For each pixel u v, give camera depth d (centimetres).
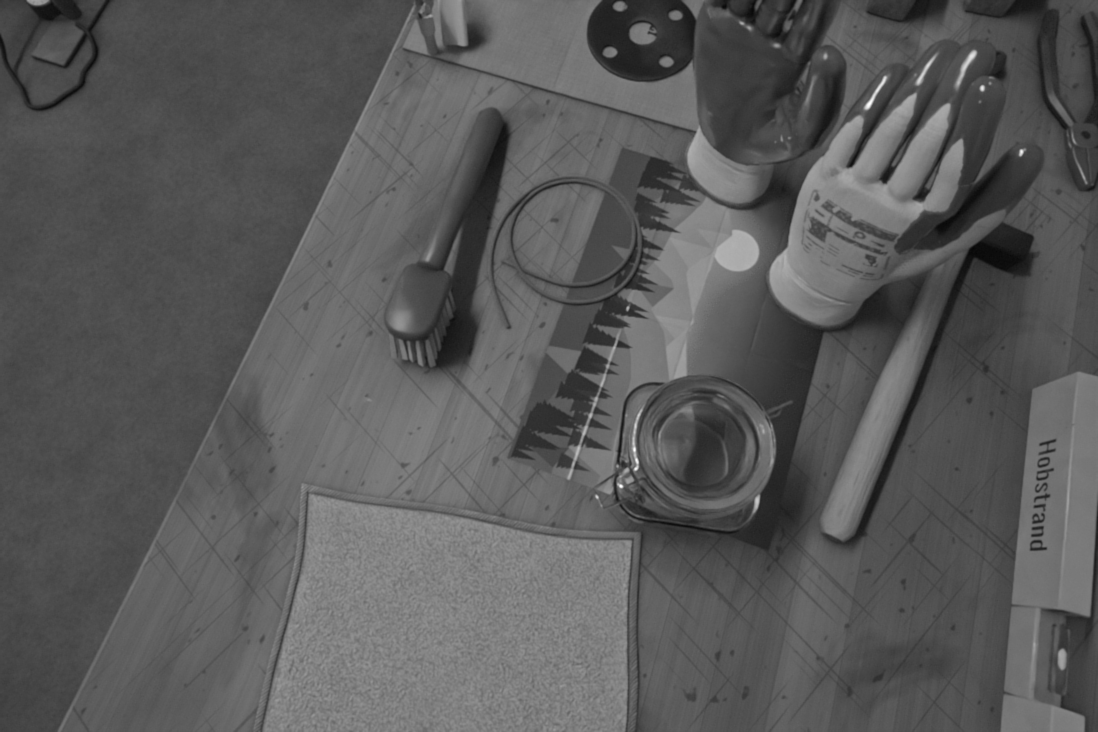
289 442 55.4
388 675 50.2
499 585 52.0
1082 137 62.0
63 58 170.3
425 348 55.4
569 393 56.4
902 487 54.3
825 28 42.9
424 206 61.4
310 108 167.8
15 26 174.4
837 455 55.0
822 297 54.1
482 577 52.1
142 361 149.5
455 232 56.2
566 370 57.0
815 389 56.5
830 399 56.3
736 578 52.3
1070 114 62.7
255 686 50.3
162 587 52.2
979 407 56.1
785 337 57.8
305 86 169.6
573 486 54.3
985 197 42.1
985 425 55.7
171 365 149.2
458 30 63.7
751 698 50.0
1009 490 54.2
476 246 60.3
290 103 168.2
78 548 138.4
